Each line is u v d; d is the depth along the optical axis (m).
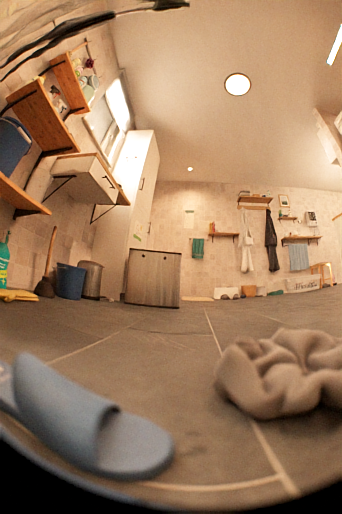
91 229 1.432
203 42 1.266
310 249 3.126
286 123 2.189
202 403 0.148
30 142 0.456
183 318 0.859
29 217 0.701
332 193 3.741
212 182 3.686
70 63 0.615
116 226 1.536
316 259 3.037
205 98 1.940
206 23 1.063
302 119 2.073
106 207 1.613
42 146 0.720
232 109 2.077
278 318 0.755
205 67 1.547
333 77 1.360
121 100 1.631
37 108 0.492
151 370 0.244
